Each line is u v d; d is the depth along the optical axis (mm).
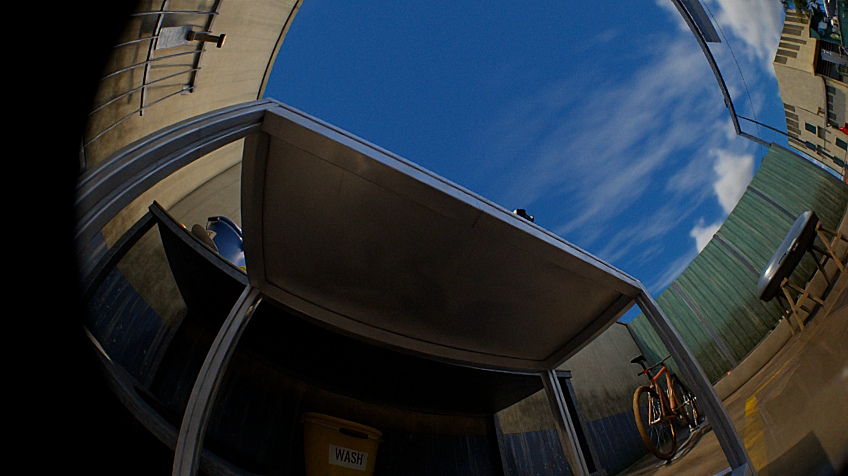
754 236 2274
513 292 540
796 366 464
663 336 469
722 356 2076
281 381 656
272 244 368
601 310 660
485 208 384
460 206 361
